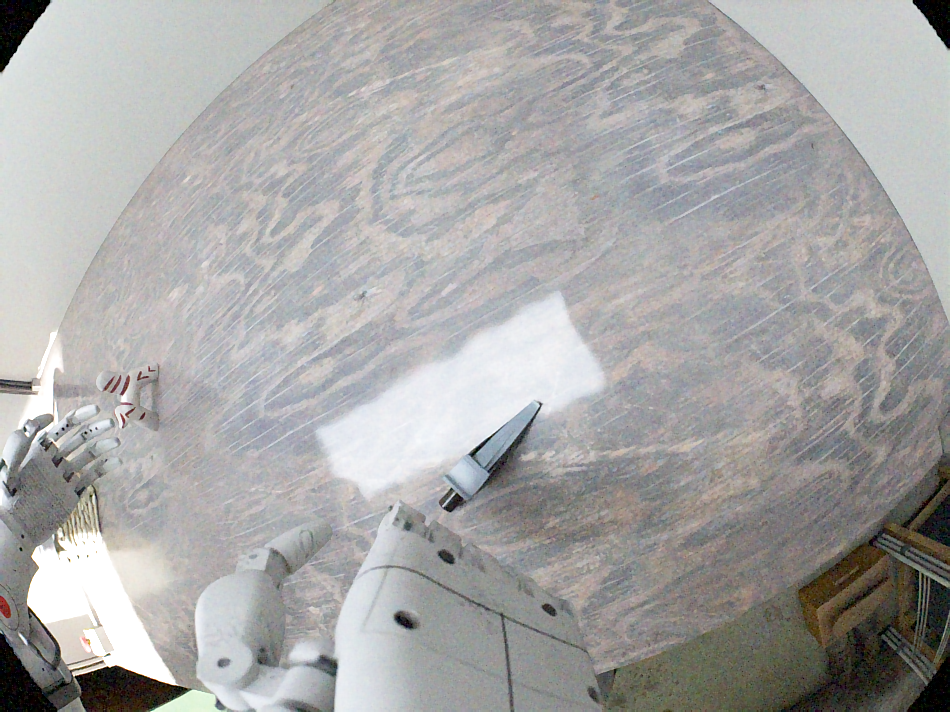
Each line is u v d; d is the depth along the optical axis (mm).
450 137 288
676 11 244
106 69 251
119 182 422
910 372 170
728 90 228
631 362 235
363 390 284
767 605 731
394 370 279
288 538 117
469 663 66
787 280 209
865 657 533
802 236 207
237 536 312
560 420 243
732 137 226
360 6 353
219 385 333
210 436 332
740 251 220
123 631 406
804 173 207
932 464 153
